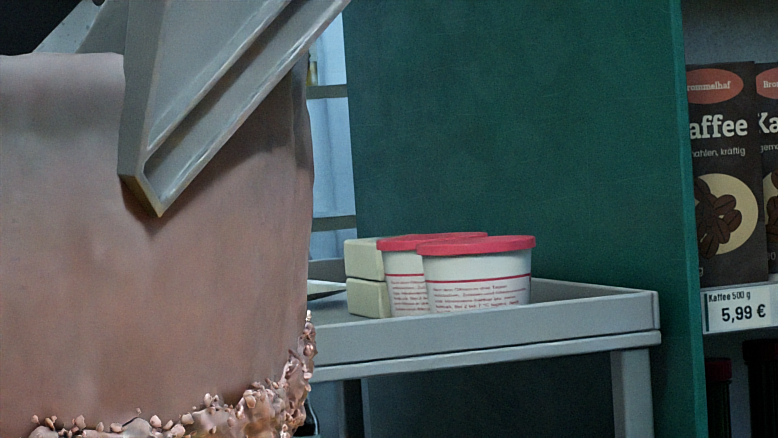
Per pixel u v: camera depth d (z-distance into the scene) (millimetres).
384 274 1671
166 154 331
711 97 1602
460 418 1984
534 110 1736
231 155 348
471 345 1443
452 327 1438
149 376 336
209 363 348
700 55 1915
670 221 1497
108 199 326
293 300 383
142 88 323
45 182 319
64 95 320
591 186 1633
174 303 338
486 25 1830
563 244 1699
